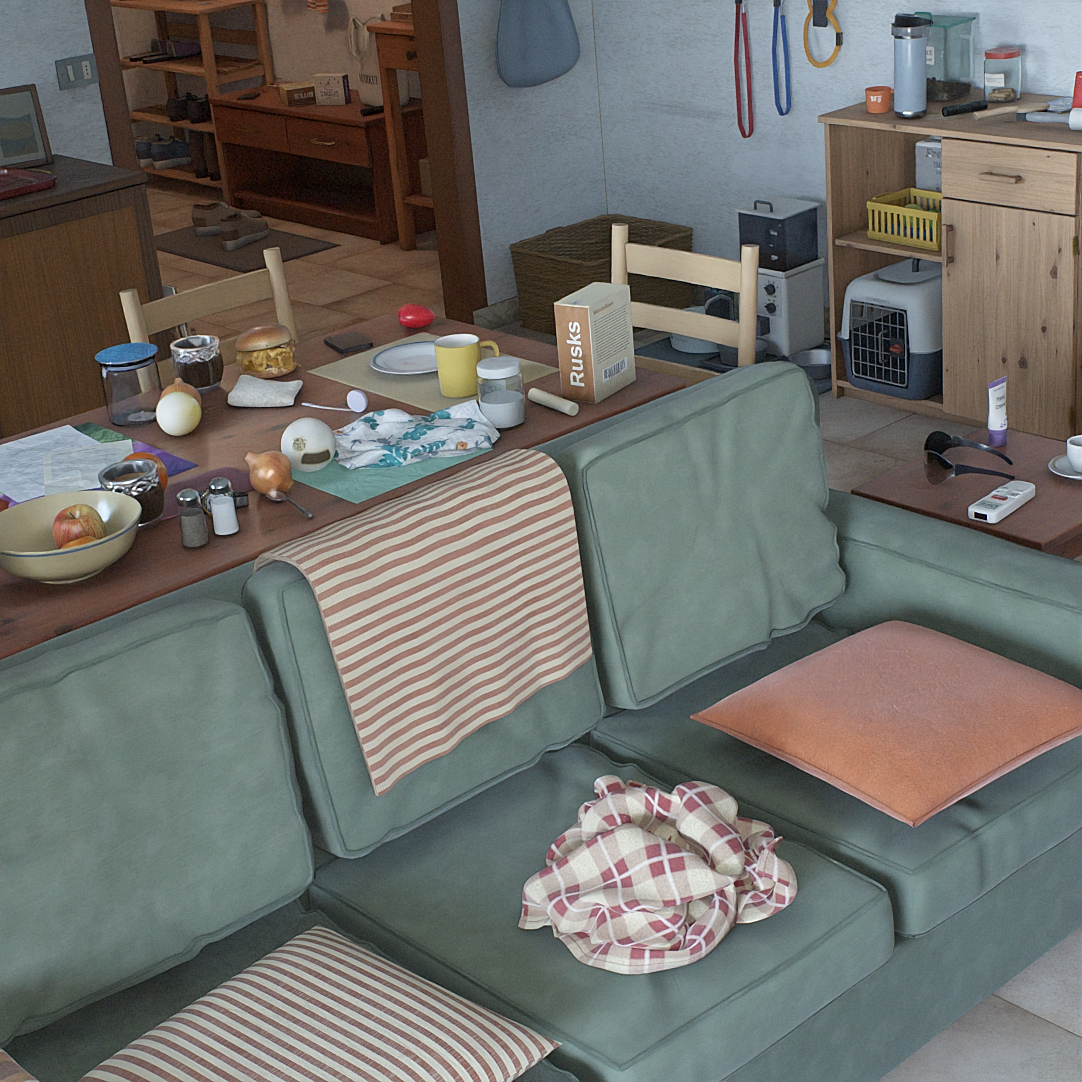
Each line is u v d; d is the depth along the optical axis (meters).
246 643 2.459
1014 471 3.426
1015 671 2.791
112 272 4.897
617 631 2.857
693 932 2.387
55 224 4.766
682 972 2.385
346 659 2.521
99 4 5.197
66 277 4.817
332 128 7.454
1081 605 2.894
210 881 2.436
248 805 2.470
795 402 3.049
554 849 2.589
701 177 6.228
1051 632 2.918
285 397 3.487
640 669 2.894
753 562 3.006
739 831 2.541
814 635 3.176
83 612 2.754
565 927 2.431
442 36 5.965
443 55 5.987
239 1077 2.117
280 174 8.298
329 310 6.741
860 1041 2.624
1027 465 3.446
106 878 2.336
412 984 2.252
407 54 6.923
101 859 2.331
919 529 3.147
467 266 6.242
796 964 2.415
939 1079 2.842
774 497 3.027
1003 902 2.788
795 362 5.722
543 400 3.363
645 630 2.892
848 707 2.722
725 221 6.212
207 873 2.433
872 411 5.376
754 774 2.812
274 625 2.494
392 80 7.143
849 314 5.302
